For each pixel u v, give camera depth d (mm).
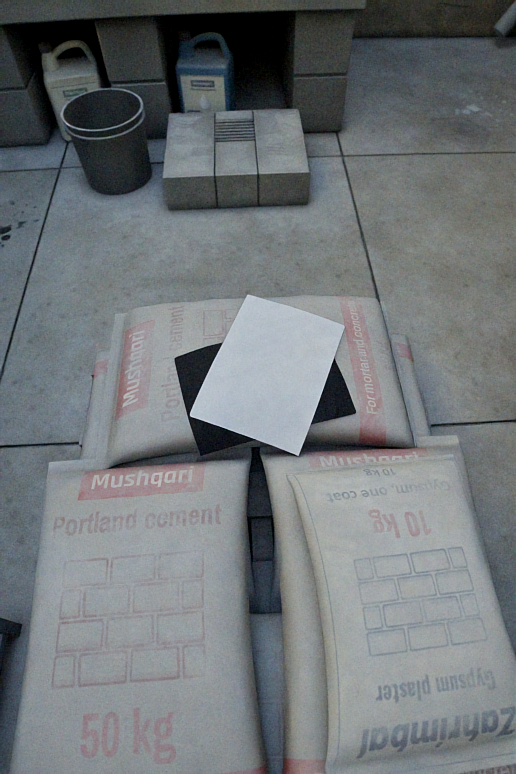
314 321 981
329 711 603
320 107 1838
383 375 956
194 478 841
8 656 955
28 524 1099
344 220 1643
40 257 1561
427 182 1754
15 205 1705
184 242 1591
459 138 1907
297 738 639
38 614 705
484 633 603
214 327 976
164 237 1605
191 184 1593
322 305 1017
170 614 692
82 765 606
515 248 1568
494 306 1436
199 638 677
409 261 1537
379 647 592
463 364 1325
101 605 699
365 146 1876
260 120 1743
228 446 886
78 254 1566
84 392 1286
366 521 674
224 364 920
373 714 573
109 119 1730
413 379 1056
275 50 2319
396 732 572
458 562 638
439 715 576
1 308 1447
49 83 1714
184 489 823
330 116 1869
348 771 591
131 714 630
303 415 880
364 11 2289
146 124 1858
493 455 1181
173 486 828
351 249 1567
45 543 772
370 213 1662
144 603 699
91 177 1690
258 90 2112
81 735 620
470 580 632
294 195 1650
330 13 1572
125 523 775
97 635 677
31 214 1677
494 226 1625
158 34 1621
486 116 1996
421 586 624
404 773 590
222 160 1613
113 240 1600
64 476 870
